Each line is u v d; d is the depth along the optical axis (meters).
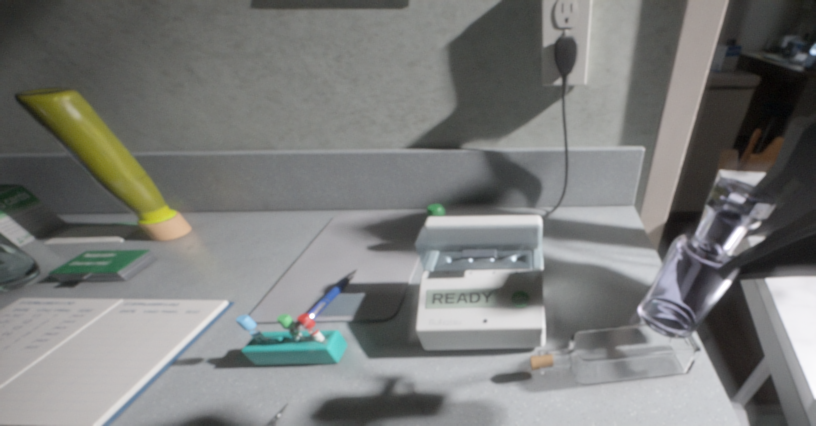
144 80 0.517
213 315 0.439
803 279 0.430
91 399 0.345
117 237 0.582
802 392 0.322
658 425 0.333
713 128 2.097
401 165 0.602
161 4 0.458
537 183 0.633
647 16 0.482
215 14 0.467
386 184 0.625
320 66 0.511
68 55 0.493
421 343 0.410
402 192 0.637
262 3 0.460
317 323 0.435
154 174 0.600
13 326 0.420
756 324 0.437
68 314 0.436
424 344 0.384
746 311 1.881
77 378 0.364
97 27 0.472
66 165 0.585
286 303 0.458
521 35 0.493
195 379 0.372
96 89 0.523
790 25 3.497
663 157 0.611
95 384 0.358
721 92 1.960
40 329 0.416
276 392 0.360
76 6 0.457
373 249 0.553
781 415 1.419
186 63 0.504
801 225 0.174
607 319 0.440
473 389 0.363
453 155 0.592
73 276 0.478
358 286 0.484
